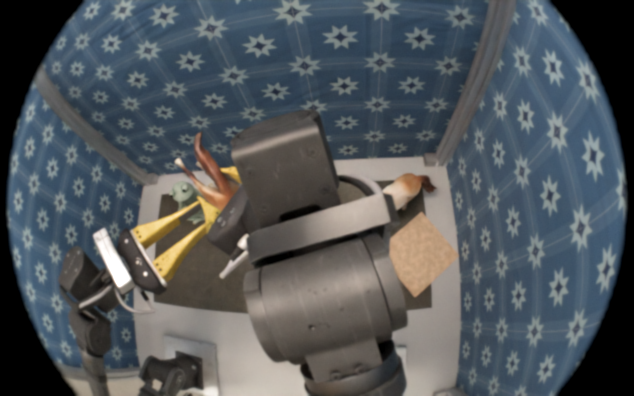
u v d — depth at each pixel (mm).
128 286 303
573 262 202
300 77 461
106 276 292
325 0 306
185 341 618
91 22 221
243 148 152
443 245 638
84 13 180
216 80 452
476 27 312
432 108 531
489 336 415
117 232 655
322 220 154
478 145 494
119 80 395
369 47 392
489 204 465
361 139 654
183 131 593
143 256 370
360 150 702
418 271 626
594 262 152
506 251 395
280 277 138
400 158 733
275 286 135
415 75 445
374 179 722
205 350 608
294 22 345
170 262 376
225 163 751
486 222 480
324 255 145
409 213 683
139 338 642
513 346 314
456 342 568
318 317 125
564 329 184
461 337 561
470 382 443
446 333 580
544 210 281
